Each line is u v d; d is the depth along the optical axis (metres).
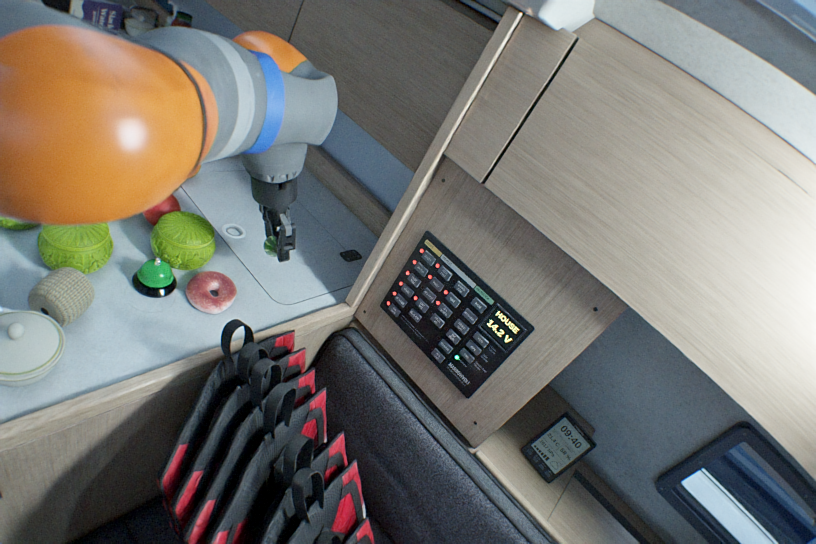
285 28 1.172
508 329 0.725
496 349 0.747
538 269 0.675
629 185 0.555
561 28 0.561
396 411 0.846
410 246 0.817
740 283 0.498
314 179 1.308
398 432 0.847
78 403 0.524
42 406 0.515
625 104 0.536
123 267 0.743
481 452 0.832
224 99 0.373
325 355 0.944
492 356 0.755
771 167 0.453
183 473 0.565
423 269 0.800
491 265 0.723
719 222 0.499
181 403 0.696
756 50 0.348
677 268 0.540
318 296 0.931
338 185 1.276
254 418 0.604
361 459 0.917
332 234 1.129
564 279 0.653
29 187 0.207
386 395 0.858
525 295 0.697
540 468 0.867
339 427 0.942
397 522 0.887
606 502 1.029
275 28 1.196
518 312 0.710
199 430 0.592
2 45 0.187
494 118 0.648
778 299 0.474
